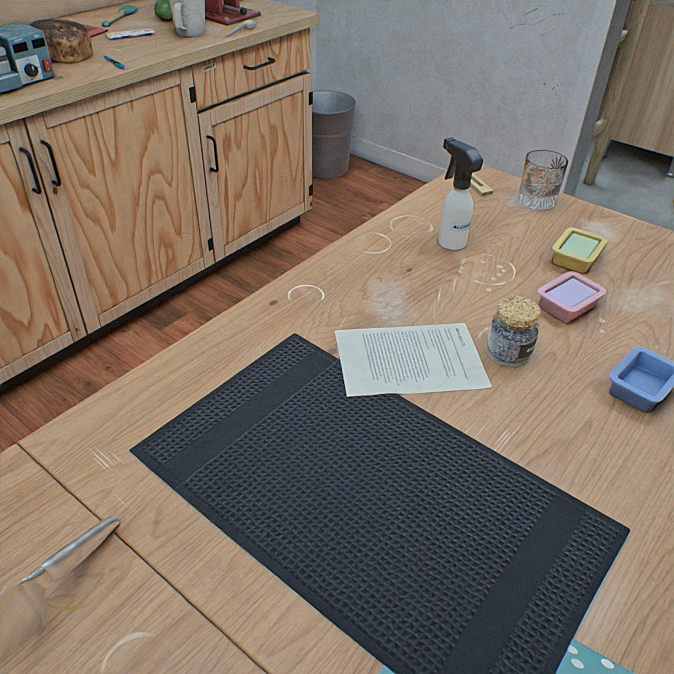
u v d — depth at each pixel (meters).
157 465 0.820
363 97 3.348
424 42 2.977
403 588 0.704
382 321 1.053
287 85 2.454
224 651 0.652
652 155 3.660
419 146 3.279
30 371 2.199
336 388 0.931
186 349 0.990
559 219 1.312
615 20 2.474
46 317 2.071
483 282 1.141
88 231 2.054
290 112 2.540
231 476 0.810
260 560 0.725
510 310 0.942
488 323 1.056
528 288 1.131
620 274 1.171
